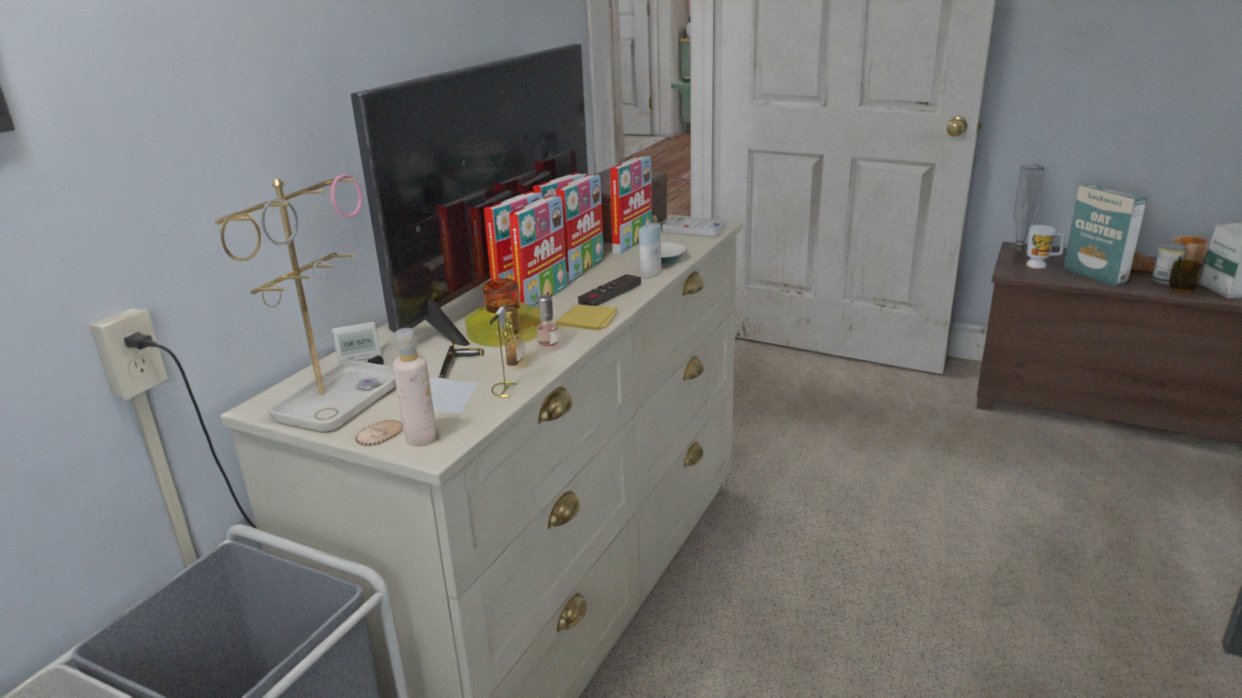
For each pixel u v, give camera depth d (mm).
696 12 3189
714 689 1935
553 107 1903
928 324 3208
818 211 3242
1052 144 2979
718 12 3154
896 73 2918
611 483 1834
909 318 3233
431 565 1341
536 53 1819
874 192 3111
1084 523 2436
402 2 1658
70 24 1120
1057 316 2786
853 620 2117
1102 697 1884
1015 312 2838
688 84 3564
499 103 1720
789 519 2492
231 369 1437
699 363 2131
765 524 2474
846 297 3331
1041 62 2895
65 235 1158
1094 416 2861
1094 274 2756
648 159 2108
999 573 2257
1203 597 2155
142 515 1331
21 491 1161
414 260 1564
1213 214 2855
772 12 3029
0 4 1044
